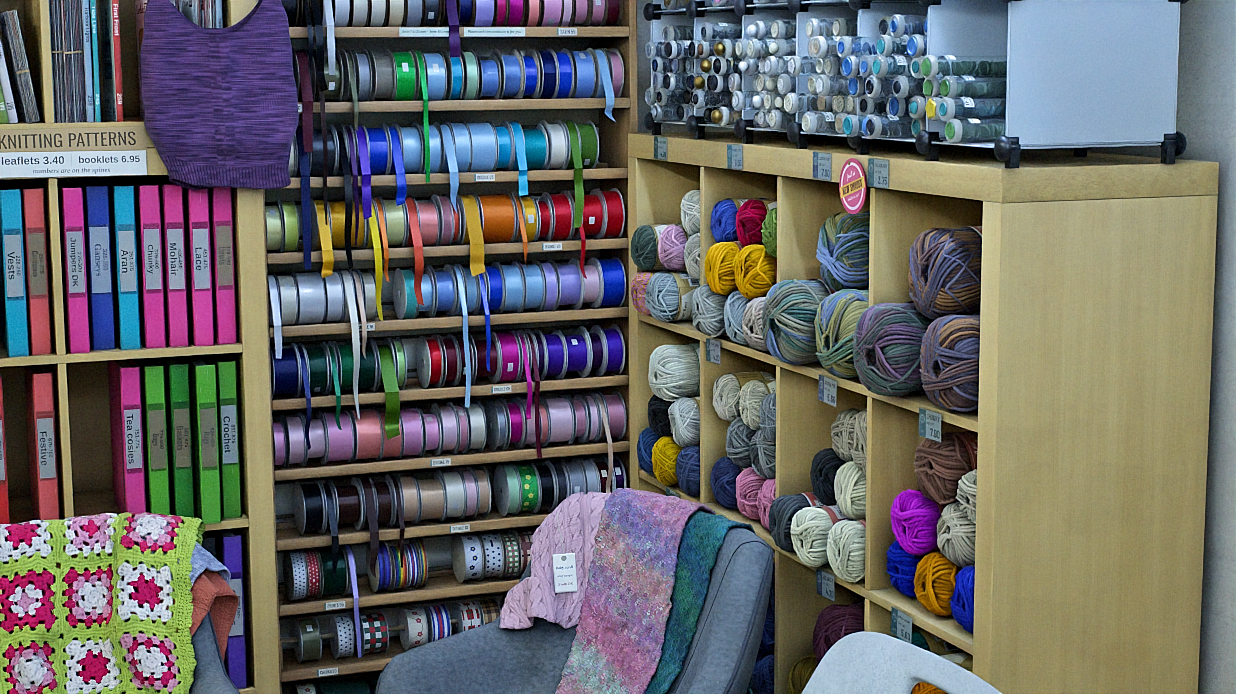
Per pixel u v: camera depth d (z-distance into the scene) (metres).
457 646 3.517
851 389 3.295
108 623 3.376
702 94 3.716
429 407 4.322
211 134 3.647
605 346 4.269
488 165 4.129
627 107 4.194
